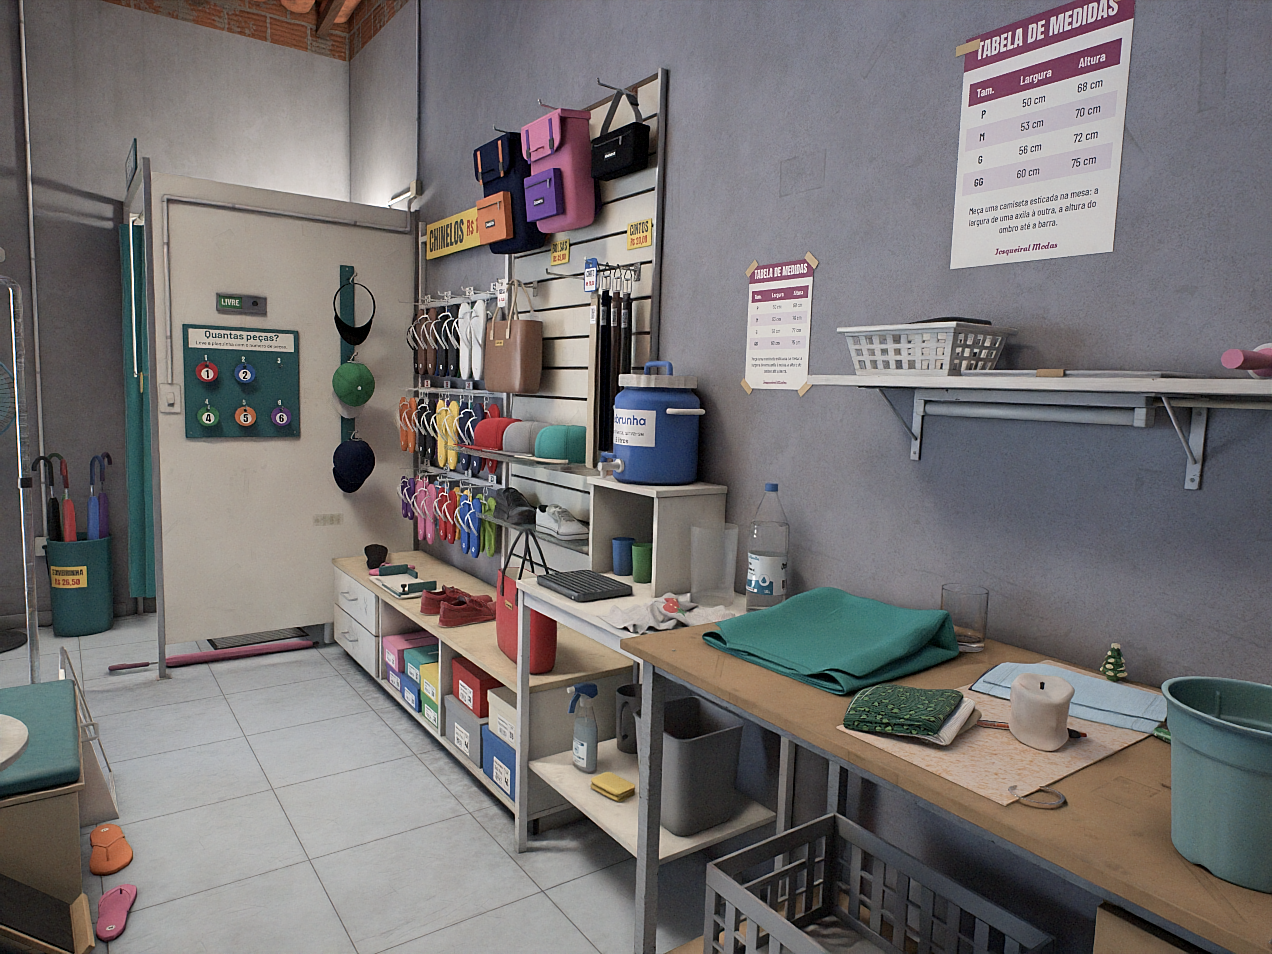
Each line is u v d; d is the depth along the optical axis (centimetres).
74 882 173.9
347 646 356.2
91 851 217.1
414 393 390.1
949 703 108.2
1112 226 133.6
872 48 170.9
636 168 229.6
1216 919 71.9
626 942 188.3
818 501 187.6
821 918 166.3
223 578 350.5
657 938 190.0
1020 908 151.1
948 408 151.6
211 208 333.5
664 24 227.4
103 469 384.9
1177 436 127.1
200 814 237.0
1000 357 150.3
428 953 182.6
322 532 372.4
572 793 204.3
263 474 355.4
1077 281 138.6
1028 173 144.6
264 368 350.1
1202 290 123.6
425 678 287.3
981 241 152.4
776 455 198.1
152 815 235.7
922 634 136.3
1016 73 145.7
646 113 232.3
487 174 277.4
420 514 356.3
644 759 146.5
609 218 249.5
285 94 443.7
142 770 262.0
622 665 241.6
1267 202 116.6
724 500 212.5
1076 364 139.2
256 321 347.5
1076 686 124.2
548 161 249.5
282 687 335.2
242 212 340.2
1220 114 120.9
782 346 194.8
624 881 211.4
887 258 169.8
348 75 461.2
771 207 196.4
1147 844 83.8
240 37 428.6
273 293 350.2
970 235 154.2
